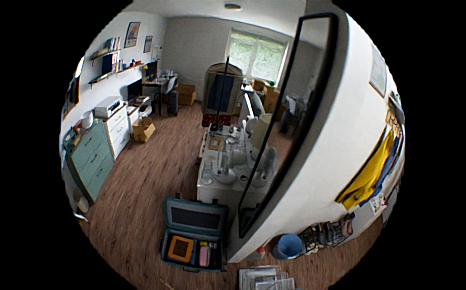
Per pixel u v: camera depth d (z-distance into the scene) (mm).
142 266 881
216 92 1816
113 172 1712
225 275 1067
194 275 1002
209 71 1585
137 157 2086
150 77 3104
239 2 1467
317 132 379
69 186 807
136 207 1446
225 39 3336
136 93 2555
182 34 3172
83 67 816
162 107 3585
